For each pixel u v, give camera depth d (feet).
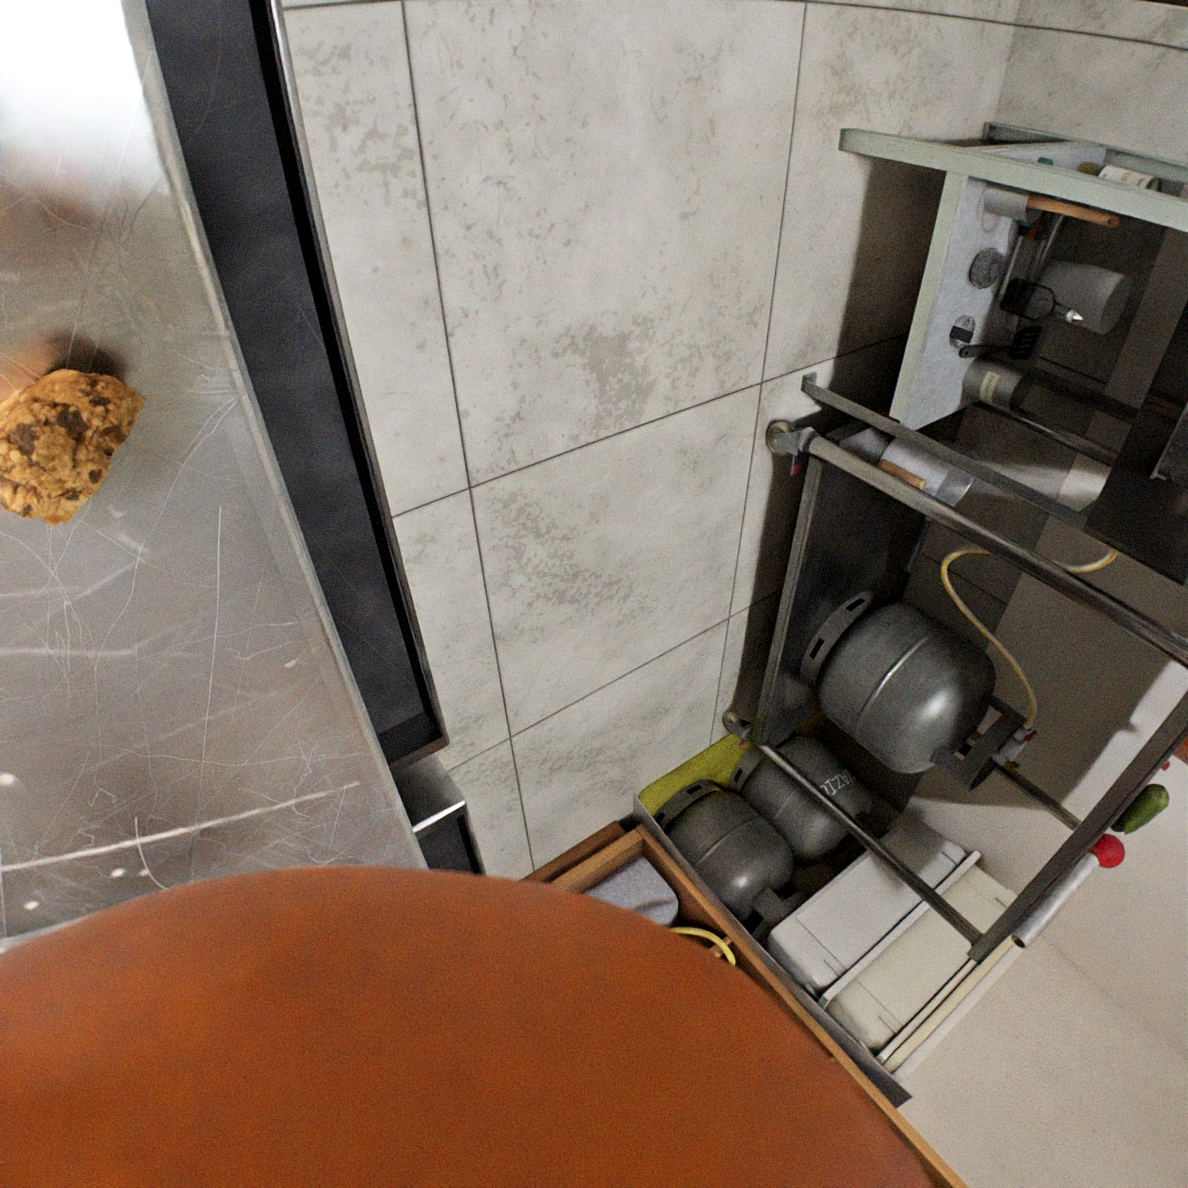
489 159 2.822
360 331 2.923
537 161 2.944
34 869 0.776
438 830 1.703
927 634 5.495
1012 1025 6.607
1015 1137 5.841
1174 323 4.183
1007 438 5.510
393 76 2.429
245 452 0.678
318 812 1.023
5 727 0.668
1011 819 7.065
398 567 1.103
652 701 6.096
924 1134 5.936
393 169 2.628
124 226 0.513
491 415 3.554
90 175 0.478
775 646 5.808
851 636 5.701
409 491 3.516
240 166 0.746
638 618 5.291
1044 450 5.290
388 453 3.328
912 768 5.547
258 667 0.825
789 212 3.945
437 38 2.434
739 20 3.071
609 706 5.731
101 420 0.500
